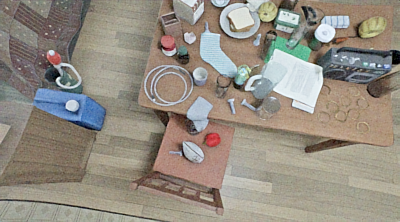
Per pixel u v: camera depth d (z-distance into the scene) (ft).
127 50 6.297
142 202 5.280
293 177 5.494
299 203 5.343
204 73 3.492
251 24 3.718
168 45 3.458
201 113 3.452
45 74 5.120
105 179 5.397
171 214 5.225
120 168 5.468
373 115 3.524
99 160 5.508
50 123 3.811
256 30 3.785
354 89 3.631
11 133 3.277
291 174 5.512
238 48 3.784
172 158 4.162
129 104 5.891
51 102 4.600
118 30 6.455
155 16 6.601
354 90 3.626
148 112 5.845
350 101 3.577
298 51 3.781
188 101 3.525
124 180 5.399
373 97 3.601
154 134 5.698
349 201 5.380
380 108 3.555
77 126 4.605
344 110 3.536
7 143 3.240
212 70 3.671
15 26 5.652
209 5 3.994
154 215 5.213
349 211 5.324
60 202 5.250
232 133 4.306
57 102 4.609
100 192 5.320
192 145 3.628
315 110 3.527
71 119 4.711
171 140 4.248
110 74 6.099
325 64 3.395
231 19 3.742
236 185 5.417
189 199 2.875
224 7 3.989
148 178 3.396
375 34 3.761
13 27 5.617
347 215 5.301
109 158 5.525
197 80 3.341
